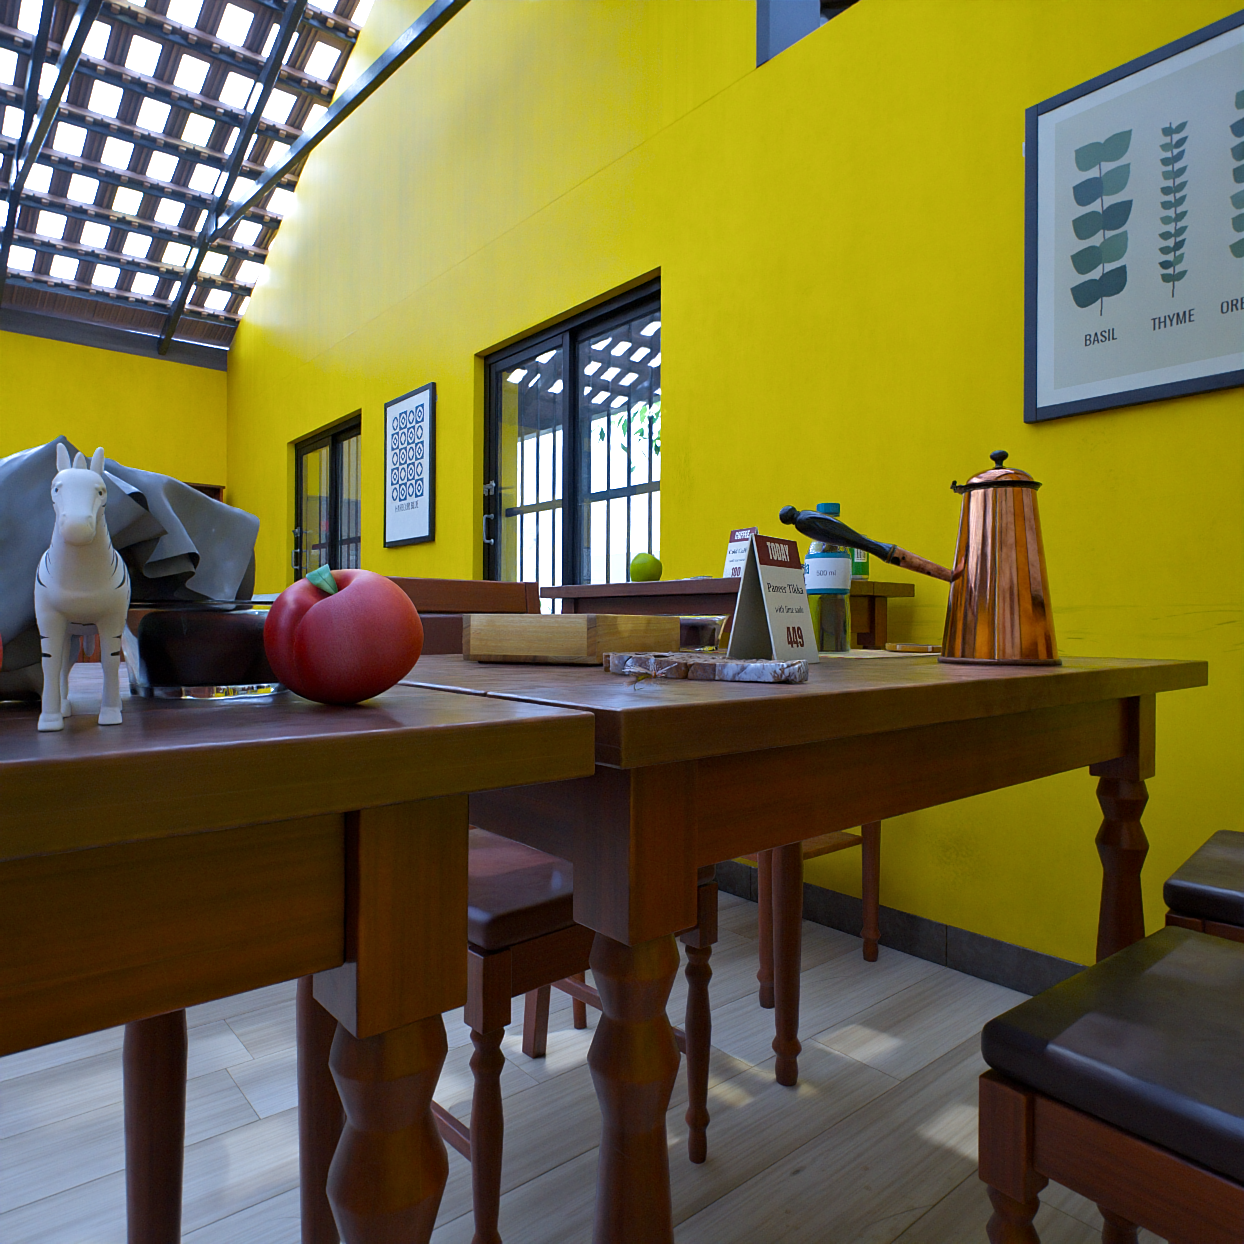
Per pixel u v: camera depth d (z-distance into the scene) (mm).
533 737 388
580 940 1079
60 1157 1249
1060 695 771
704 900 1232
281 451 5563
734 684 600
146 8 4259
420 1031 405
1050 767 888
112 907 328
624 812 496
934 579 1989
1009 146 1857
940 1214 1138
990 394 1887
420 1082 403
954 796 758
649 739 442
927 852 1999
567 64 3127
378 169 4411
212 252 5712
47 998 315
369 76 3659
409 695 497
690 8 2629
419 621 451
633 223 2834
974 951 1903
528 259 3321
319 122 4055
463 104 3724
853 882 2156
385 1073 393
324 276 4990
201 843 349
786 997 1447
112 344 6051
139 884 334
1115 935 1045
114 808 280
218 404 6512
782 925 1447
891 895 2072
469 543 3664
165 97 4646
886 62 2095
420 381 4029
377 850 386
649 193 2772
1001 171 1871
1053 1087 675
